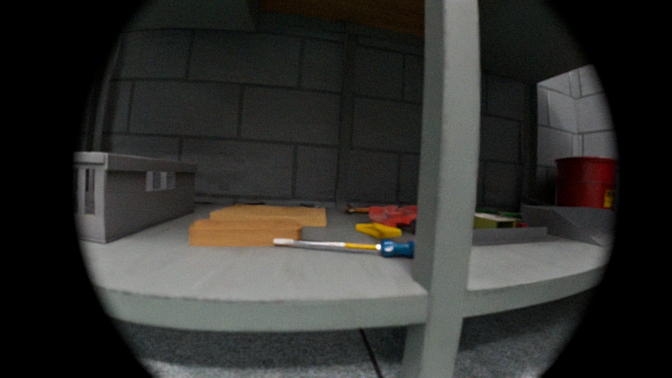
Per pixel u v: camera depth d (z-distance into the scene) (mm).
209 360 316
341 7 746
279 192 847
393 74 914
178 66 767
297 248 338
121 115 734
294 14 790
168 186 776
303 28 845
